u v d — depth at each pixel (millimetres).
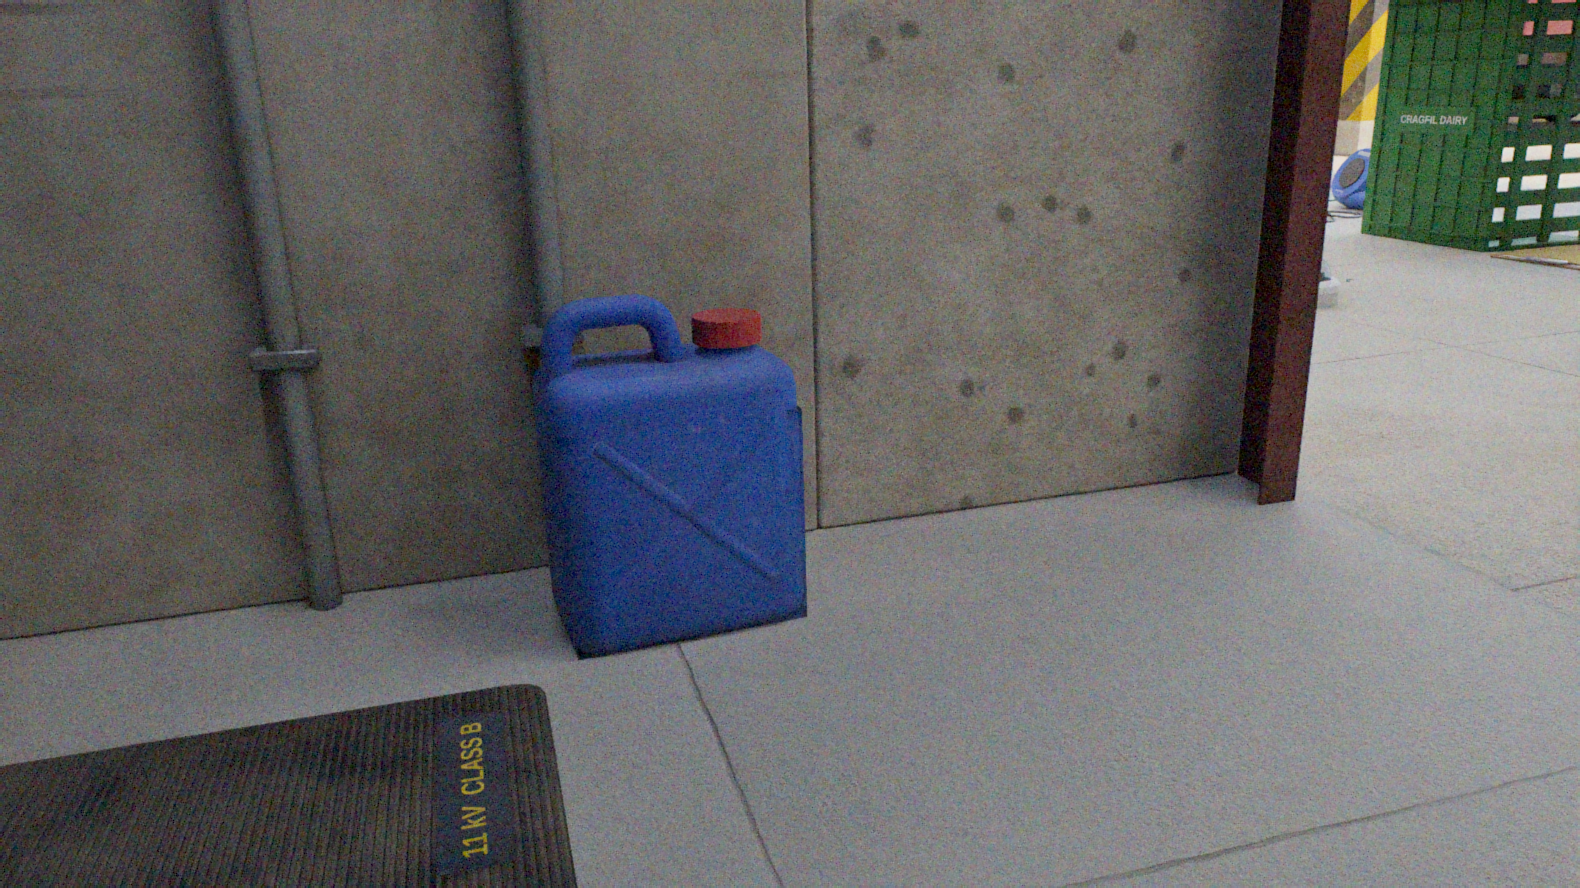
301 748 710
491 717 738
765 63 910
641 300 805
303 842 620
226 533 901
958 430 1052
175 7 791
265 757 702
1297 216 989
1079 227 1027
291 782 675
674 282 941
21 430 840
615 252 921
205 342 857
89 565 880
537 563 978
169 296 841
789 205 949
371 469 917
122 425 858
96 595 887
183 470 878
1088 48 981
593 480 778
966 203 991
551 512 825
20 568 867
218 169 826
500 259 898
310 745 713
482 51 852
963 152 977
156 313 842
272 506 904
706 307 954
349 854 609
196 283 844
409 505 934
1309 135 969
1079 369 1069
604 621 810
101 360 841
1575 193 2445
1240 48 1020
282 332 845
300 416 867
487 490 948
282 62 818
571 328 790
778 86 918
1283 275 1002
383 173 857
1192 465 1135
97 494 867
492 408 930
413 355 901
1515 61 2306
